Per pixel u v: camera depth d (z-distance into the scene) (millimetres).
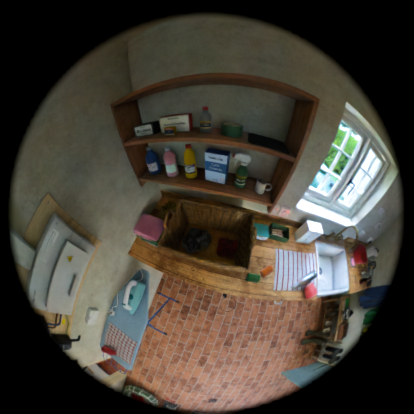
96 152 375
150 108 478
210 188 636
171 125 463
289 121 358
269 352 675
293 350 571
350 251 601
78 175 315
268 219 929
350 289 381
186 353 778
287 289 588
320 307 899
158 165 707
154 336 902
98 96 211
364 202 412
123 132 466
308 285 532
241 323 1050
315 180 1045
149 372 444
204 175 709
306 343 549
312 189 707
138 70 254
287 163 420
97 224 487
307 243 778
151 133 502
